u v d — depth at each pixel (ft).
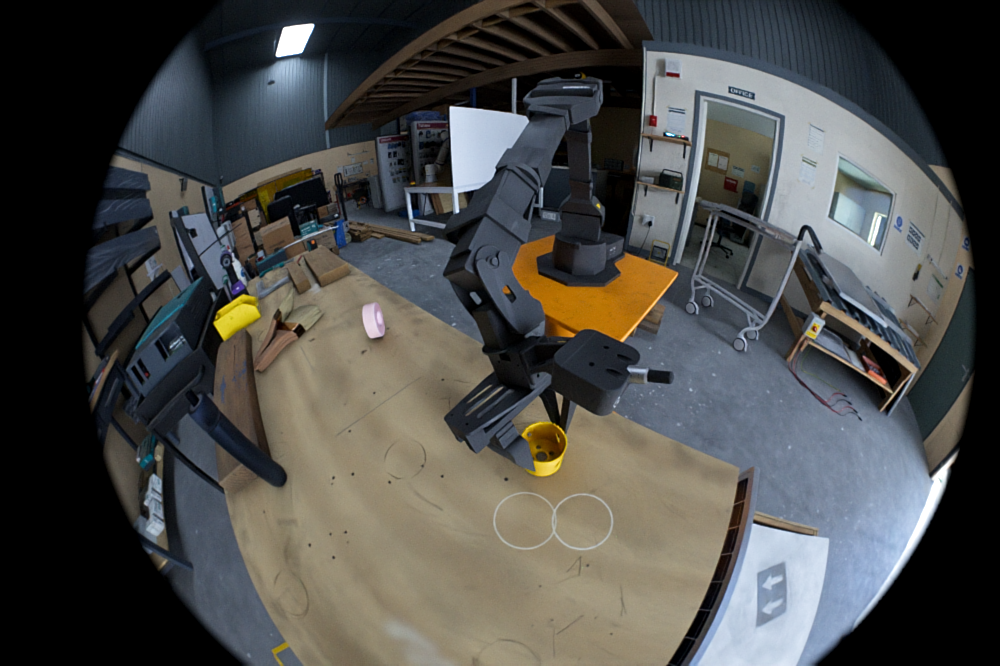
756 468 1.296
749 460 2.761
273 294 2.055
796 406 3.363
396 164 16.744
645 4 7.504
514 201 0.677
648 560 0.557
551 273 1.897
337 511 0.631
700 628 0.484
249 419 0.727
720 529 0.581
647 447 0.945
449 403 1.139
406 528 0.650
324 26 9.200
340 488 0.716
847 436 2.252
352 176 32.287
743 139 10.577
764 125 7.710
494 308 0.645
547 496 0.799
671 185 7.031
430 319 1.682
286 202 8.732
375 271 8.217
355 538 0.565
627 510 0.731
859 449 1.823
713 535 0.571
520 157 0.701
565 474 0.872
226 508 1.289
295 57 11.993
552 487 0.829
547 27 5.857
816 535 0.834
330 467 0.779
